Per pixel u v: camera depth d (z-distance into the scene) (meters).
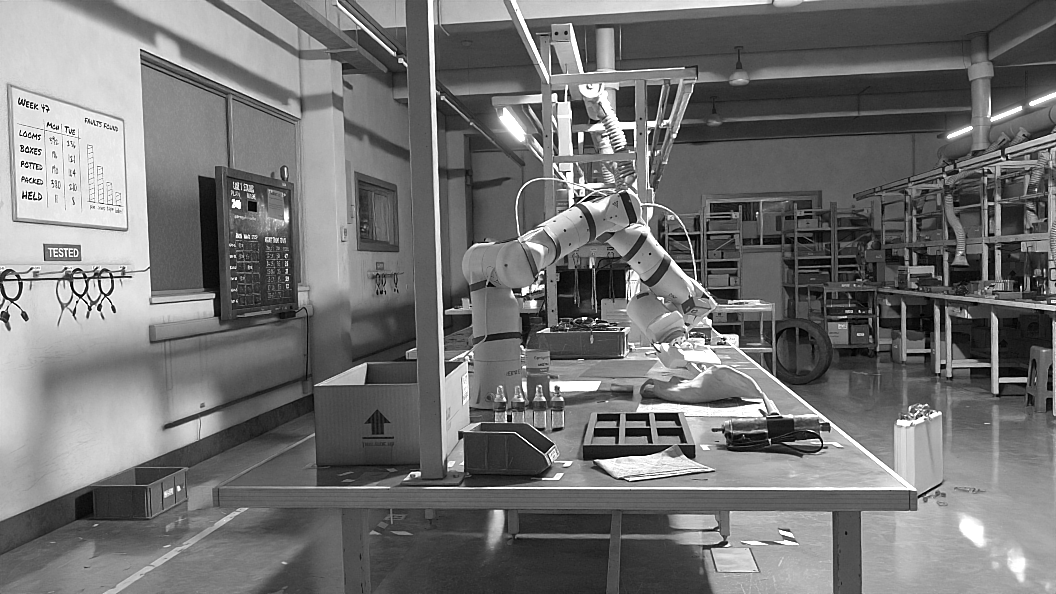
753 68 9.926
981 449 5.326
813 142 14.786
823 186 14.797
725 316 13.943
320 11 7.436
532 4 7.219
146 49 5.091
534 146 5.794
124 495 4.306
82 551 3.833
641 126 3.823
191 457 5.475
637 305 2.590
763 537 3.759
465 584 3.302
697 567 3.414
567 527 3.982
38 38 4.156
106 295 4.518
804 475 1.501
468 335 4.815
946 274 9.420
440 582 3.330
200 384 5.635
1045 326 10.037
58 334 4.251
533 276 2.262
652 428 1.837
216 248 6.073
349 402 1.669
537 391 1.978
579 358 3.462
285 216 6.838
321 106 7.471
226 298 5.791
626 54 9.851
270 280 6.525
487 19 7.270
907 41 9.620
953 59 9.664
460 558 3.599
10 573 3.572
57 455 4.223
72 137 4.373
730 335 6.857
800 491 1.410
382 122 9.968
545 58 3.861
